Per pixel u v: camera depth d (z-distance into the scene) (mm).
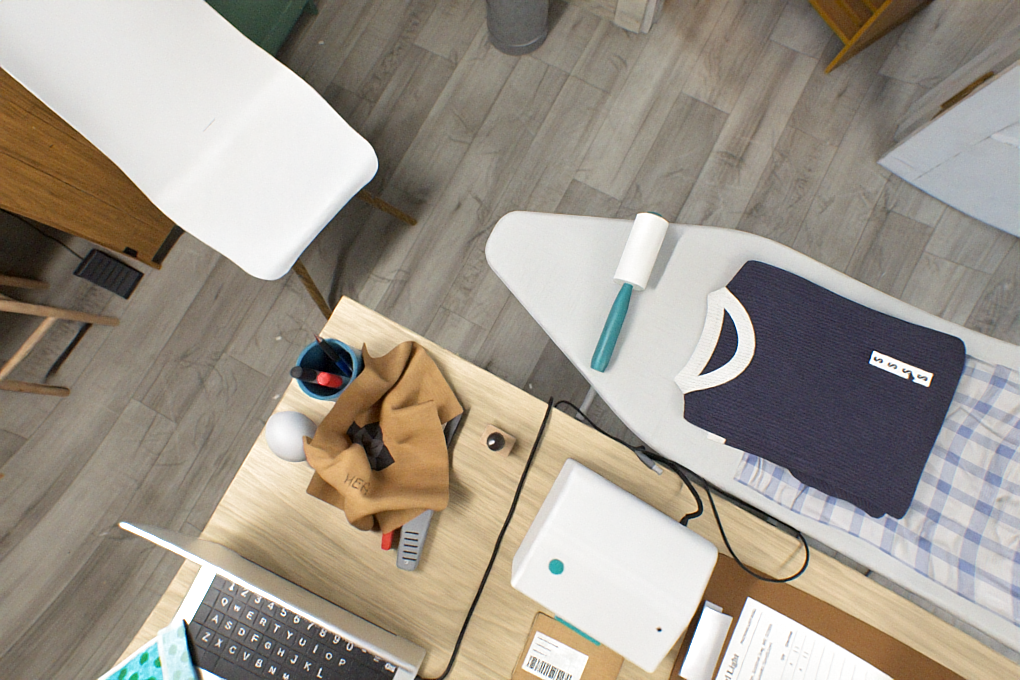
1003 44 1508
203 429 1705
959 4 1830
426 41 1896
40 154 1316
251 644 729
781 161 1775
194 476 1682
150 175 1300
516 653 732
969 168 1595
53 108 1136
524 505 762
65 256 1816
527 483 767
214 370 1734
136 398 1729
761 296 766
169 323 1765
